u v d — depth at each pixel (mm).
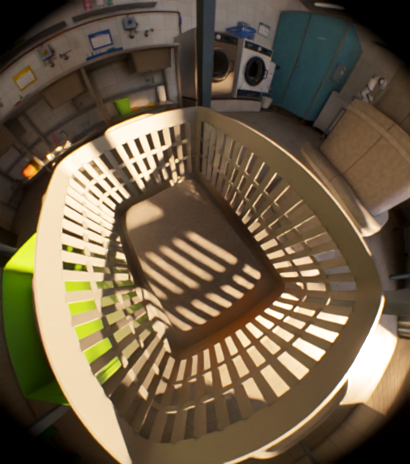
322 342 84
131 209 288
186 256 244
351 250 103
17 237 570
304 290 201
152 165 316
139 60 510
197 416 62
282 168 161
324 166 194
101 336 109
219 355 234
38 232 90
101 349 190
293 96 1206
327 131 1126
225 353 174
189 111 231
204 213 286
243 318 267
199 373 145
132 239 264
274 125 1283
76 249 300
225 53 600
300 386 54
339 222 111
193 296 214
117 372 89
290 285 303
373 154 89
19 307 139
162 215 279
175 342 246
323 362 61
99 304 142
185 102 1269
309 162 230
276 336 149
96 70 504
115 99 948
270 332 167
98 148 194
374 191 112
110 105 980
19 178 717
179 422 56
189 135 289
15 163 544
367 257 82
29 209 717
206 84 214
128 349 230
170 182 408
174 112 218
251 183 242
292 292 233
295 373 305
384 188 90
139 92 1029
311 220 278
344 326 78
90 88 496
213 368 146
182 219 276
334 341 73
